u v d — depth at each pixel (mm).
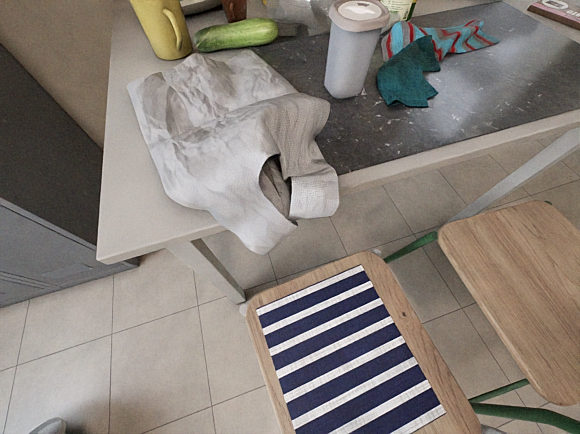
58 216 664
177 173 283
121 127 379
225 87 404
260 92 395
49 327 913
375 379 443
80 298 963
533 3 541
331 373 449
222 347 870
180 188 274
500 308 501
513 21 517
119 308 942
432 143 346
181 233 286
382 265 550
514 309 499
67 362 855
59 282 905
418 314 912
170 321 916
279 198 304
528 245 567
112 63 470
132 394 806
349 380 443
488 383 804
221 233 1094
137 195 314
